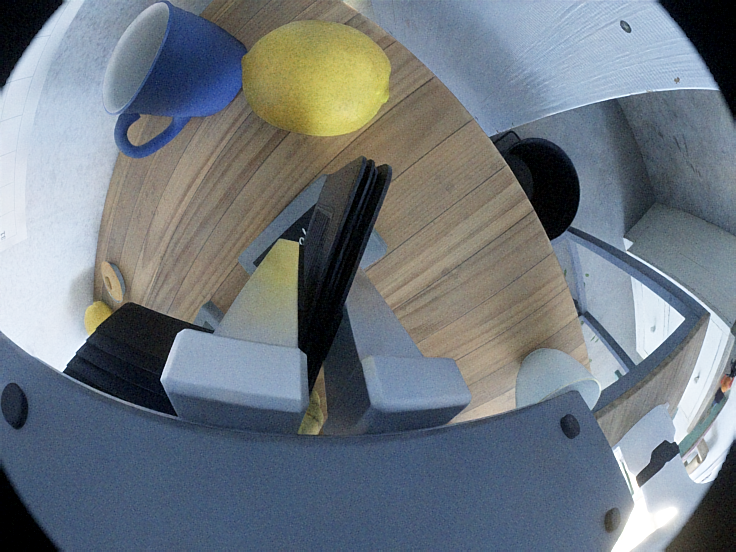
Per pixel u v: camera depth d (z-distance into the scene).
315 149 0.167
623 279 0.818
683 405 0.319
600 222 0.760
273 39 0.081
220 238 0.210
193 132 0.172
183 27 0.066
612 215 0.729
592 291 0.886
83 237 0.218
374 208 0.057
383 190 0.055
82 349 0.068
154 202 0.207
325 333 0.066
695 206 0.309
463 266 0.184
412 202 0.172
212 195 0.194
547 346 0.198
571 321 0.184
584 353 0.194
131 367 0.083
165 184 0.197
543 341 0.197
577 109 0.600
